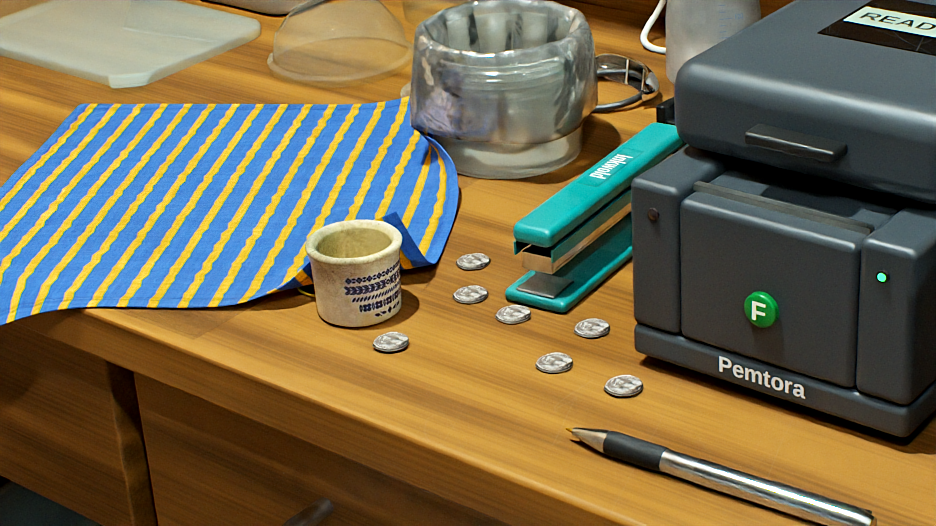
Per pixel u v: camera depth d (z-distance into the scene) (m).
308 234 0.999
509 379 0.851
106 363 0.974
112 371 0.978
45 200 1.059
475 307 0.916
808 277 0.772
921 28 0.832
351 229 0.921
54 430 1.032
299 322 0.912
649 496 0.759
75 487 1.042
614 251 0.948
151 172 1.088
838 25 0.843
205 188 1.062
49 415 1.030
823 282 0.768
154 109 1.180
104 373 0.977
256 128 1.141
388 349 0.878
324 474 0.888
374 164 1.080
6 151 1.134
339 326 0.906
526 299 0.912
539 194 1.033
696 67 0.812
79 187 1.073
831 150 0.765
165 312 0.930
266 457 0.913
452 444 0.803
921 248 0.740
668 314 0.830
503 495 0.786
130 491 1.010
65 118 1.179
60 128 1.160
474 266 0.954
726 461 0.779
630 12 1.302
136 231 1.014
